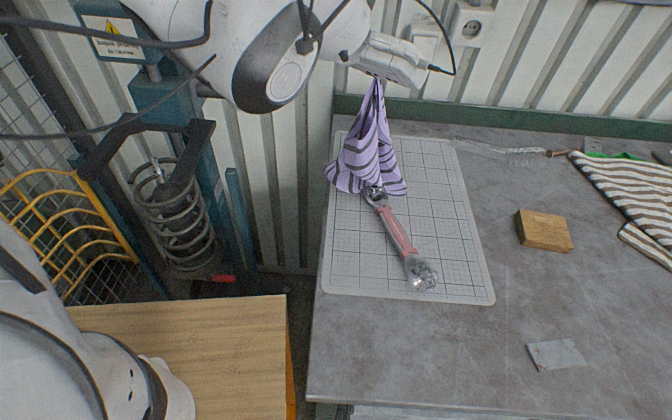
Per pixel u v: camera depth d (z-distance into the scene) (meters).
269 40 0.294
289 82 0.332
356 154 0.607
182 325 0.582
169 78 0.678
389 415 0.545
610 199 0.760
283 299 0.625
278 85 0.324
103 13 0.515
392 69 0.422
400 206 0.715
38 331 0.203
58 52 0.866
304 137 1.034
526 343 0.543
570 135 0.930
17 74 0.906
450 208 0.720
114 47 0.552
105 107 0.970
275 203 1.267
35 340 0.208
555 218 0.694
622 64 0.807
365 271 0.607
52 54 0.860
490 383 0.500
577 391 0.501
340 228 0.666
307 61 0.331
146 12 0.325
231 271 1.222
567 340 0.544
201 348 0.560
